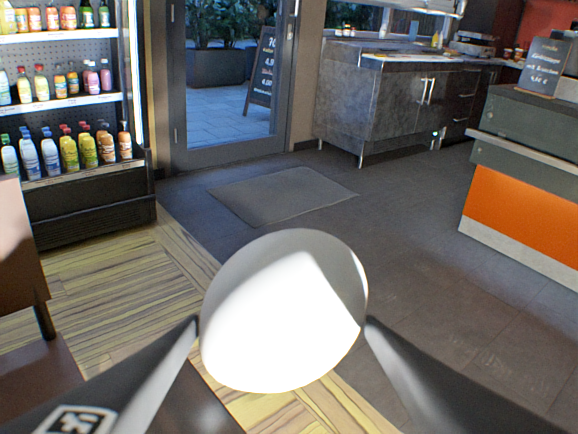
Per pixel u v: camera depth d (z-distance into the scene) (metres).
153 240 2.138
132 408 0.093
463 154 3.938
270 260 0.152
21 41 1.691
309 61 3.219
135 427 0.092
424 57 3.221
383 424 1.293
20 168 1.963
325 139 3.479
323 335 0.145
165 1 2.305
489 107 2.036
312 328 0.143
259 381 0.147
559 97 1.909
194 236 2.209
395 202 2.811
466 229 2.480
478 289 1.995
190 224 2.317
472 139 4.471
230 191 2.723
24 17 1.692
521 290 2.012
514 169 2.017
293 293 0.144
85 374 1.351
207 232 2.257
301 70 3.208
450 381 0.103
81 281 1.787
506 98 1.953
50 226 1.864
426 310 1.825
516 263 2.239
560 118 1.775
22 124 1.990
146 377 0.107
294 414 1.304
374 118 3.025
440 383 0.102
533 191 2.077
